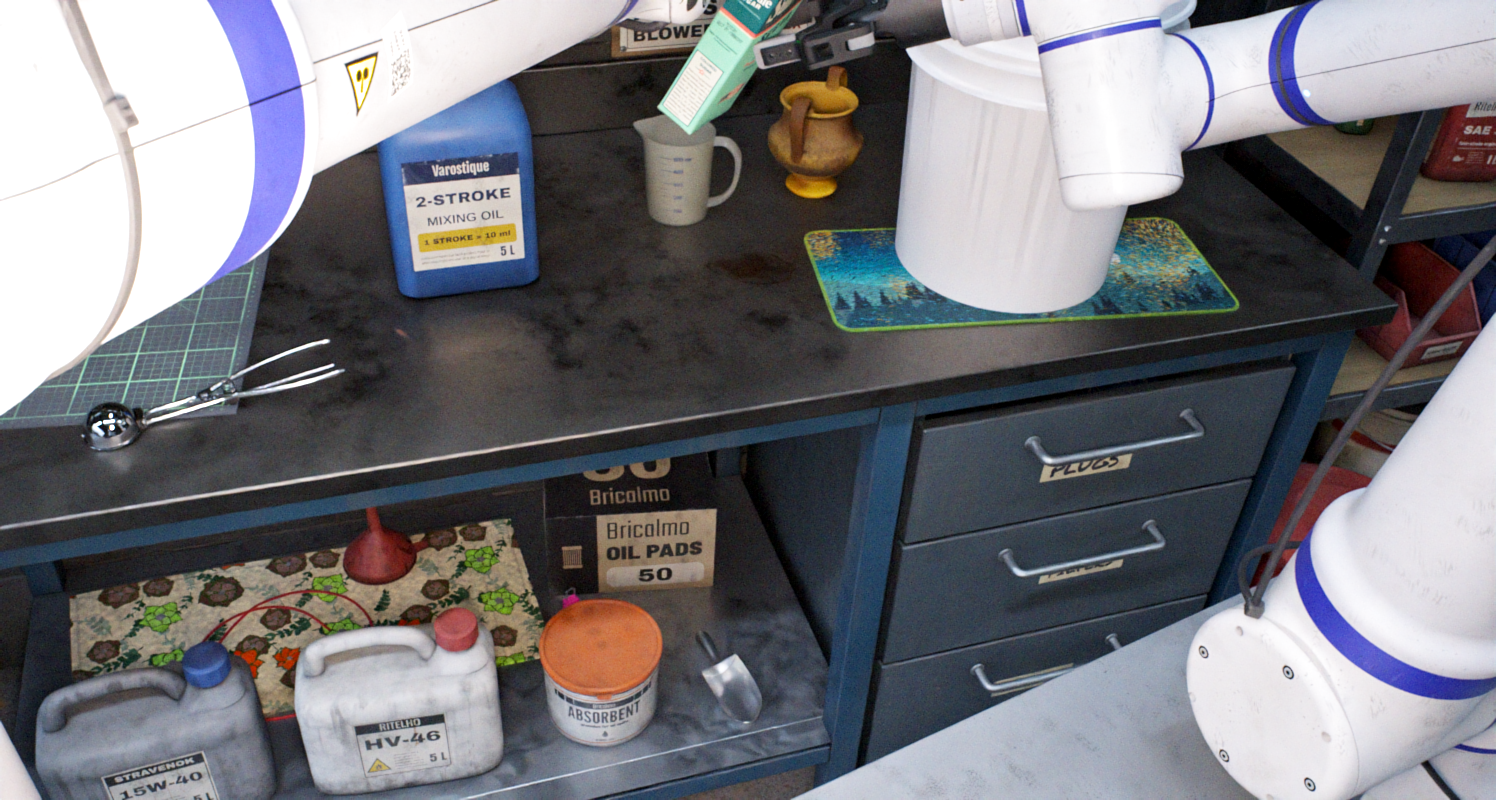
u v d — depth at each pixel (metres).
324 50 0.417
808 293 1.569
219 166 0.349
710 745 1.852
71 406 1.332
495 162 1.431
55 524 1.213
